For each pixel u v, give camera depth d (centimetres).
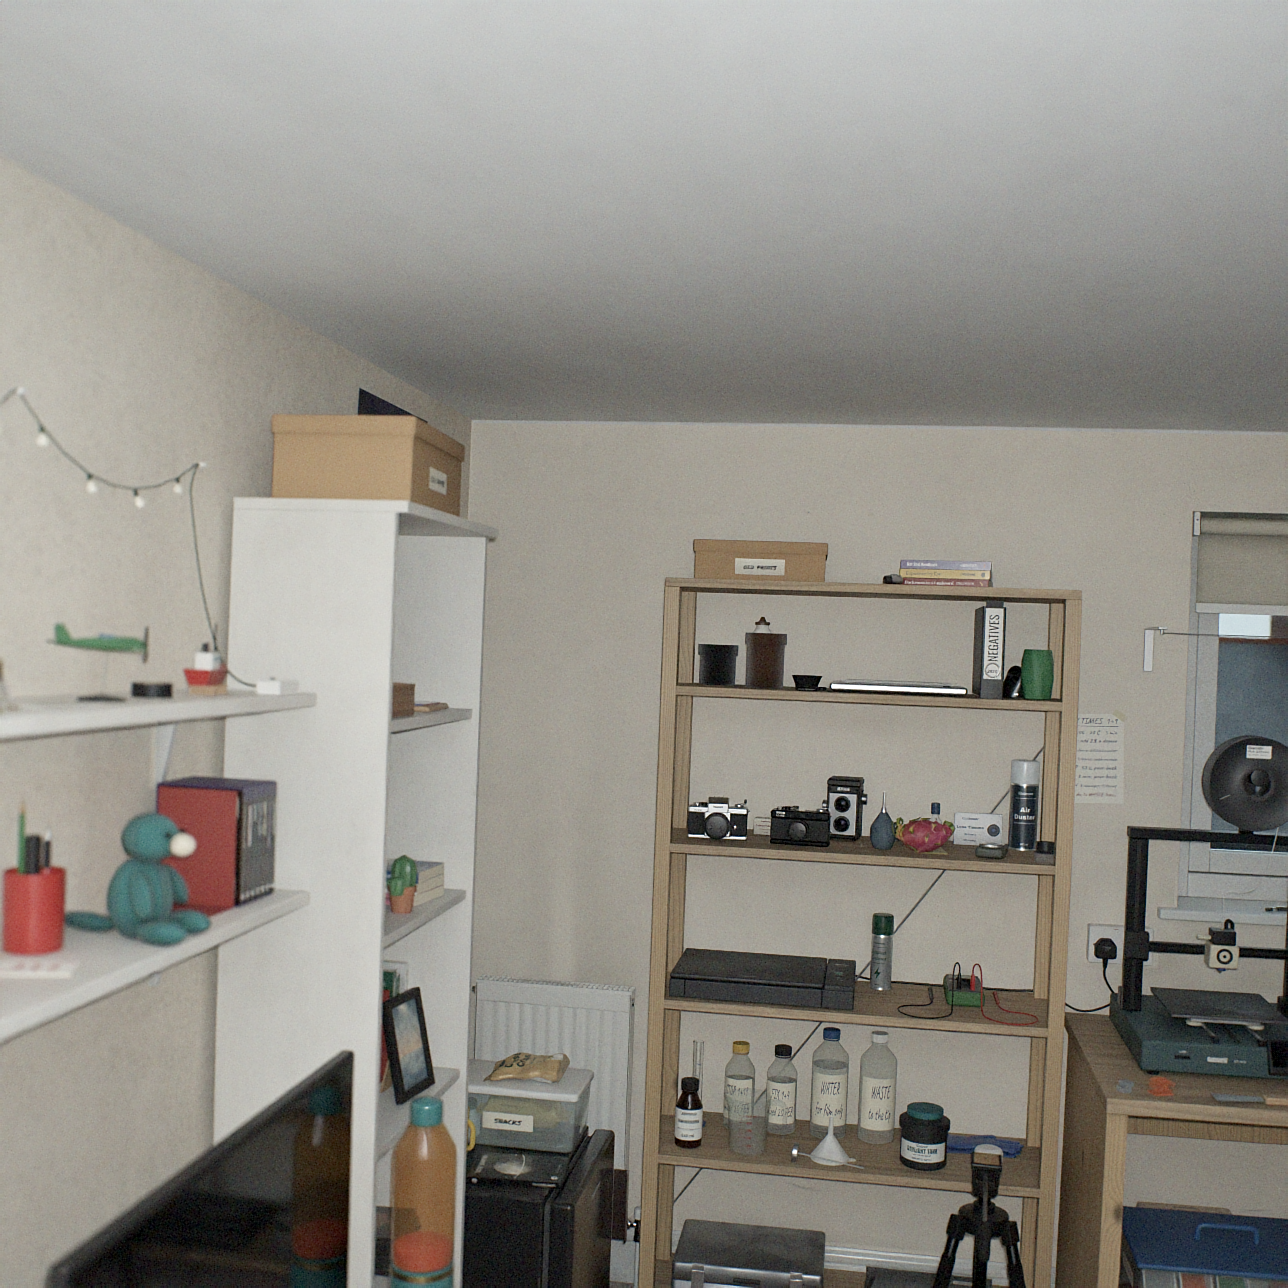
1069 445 327.3
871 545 334.8
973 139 145.2
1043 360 253.8
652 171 159.6
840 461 336.2
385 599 215.3
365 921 215.6
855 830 322.3
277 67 132.8
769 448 339.0
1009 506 329.5
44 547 172.7
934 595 304.0
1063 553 327.4
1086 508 326.6
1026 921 328.4
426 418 316.5
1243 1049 273.0
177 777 208.6
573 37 124.1
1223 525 322.4
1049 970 297.6
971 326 229.7
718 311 226.6
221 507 219.5
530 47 126.6
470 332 249.4
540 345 258.5
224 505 220.5
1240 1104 259.9
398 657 267.4
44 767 174.4
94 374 182.1
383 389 288.6
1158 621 323.8
